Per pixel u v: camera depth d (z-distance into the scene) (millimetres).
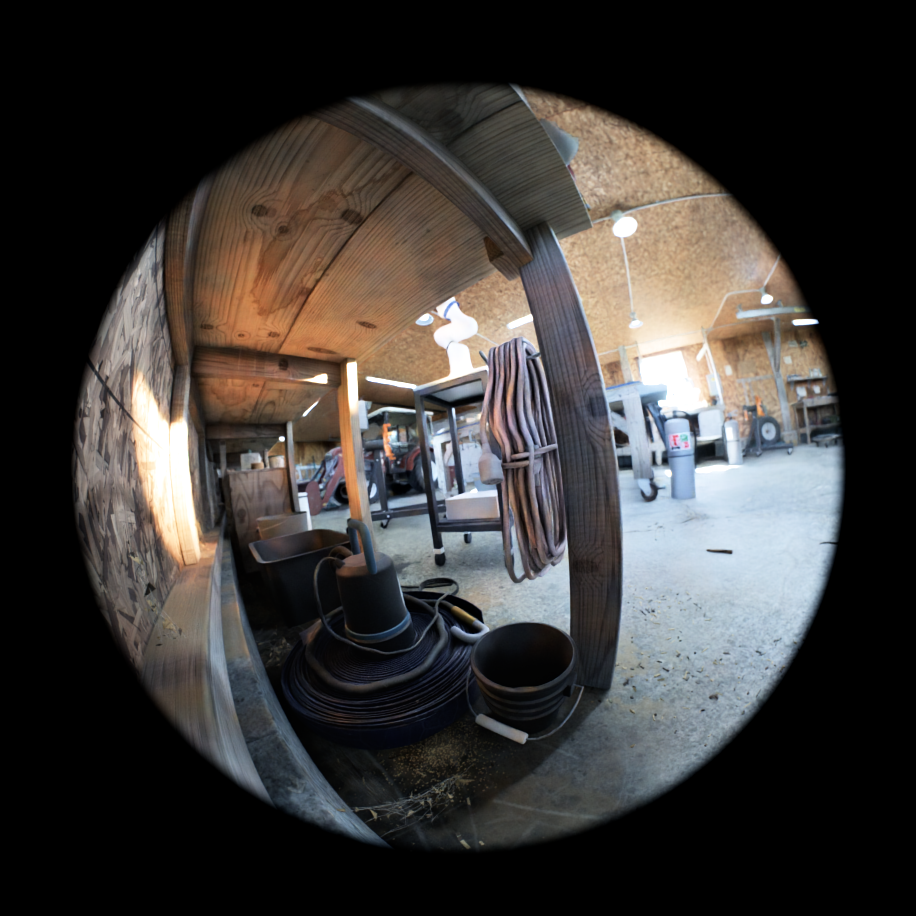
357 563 480
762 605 308
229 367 532
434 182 200
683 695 235
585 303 2899
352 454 801
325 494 4265
